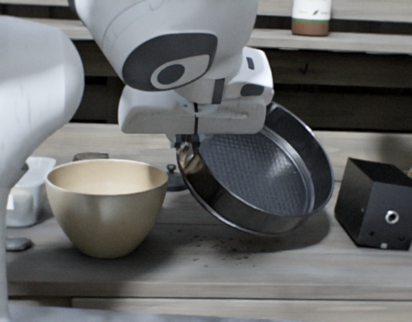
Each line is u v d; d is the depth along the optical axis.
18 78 0.517
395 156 1.384
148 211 0.914
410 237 1.026
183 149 0.935
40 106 0.533
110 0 0.678
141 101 0.817
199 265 0.942
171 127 0.871
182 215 1.142
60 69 0.533
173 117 0.855
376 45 1.184
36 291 0.874
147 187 1.026
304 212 1.009
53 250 0.968
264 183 1.011
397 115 1.462
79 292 0.879
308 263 0.968
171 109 0.821
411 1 1.359
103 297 0.888
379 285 0.908
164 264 0.940
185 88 0.781
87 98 1.403
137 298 0.890
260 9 1.342
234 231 1.080
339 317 0.918
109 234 0.901
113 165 1.041
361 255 1.007
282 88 1.458
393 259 0.998
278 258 0.981
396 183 1.011
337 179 1.390
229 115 0.869
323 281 0.911
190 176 0.920
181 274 0.910
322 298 0.907
